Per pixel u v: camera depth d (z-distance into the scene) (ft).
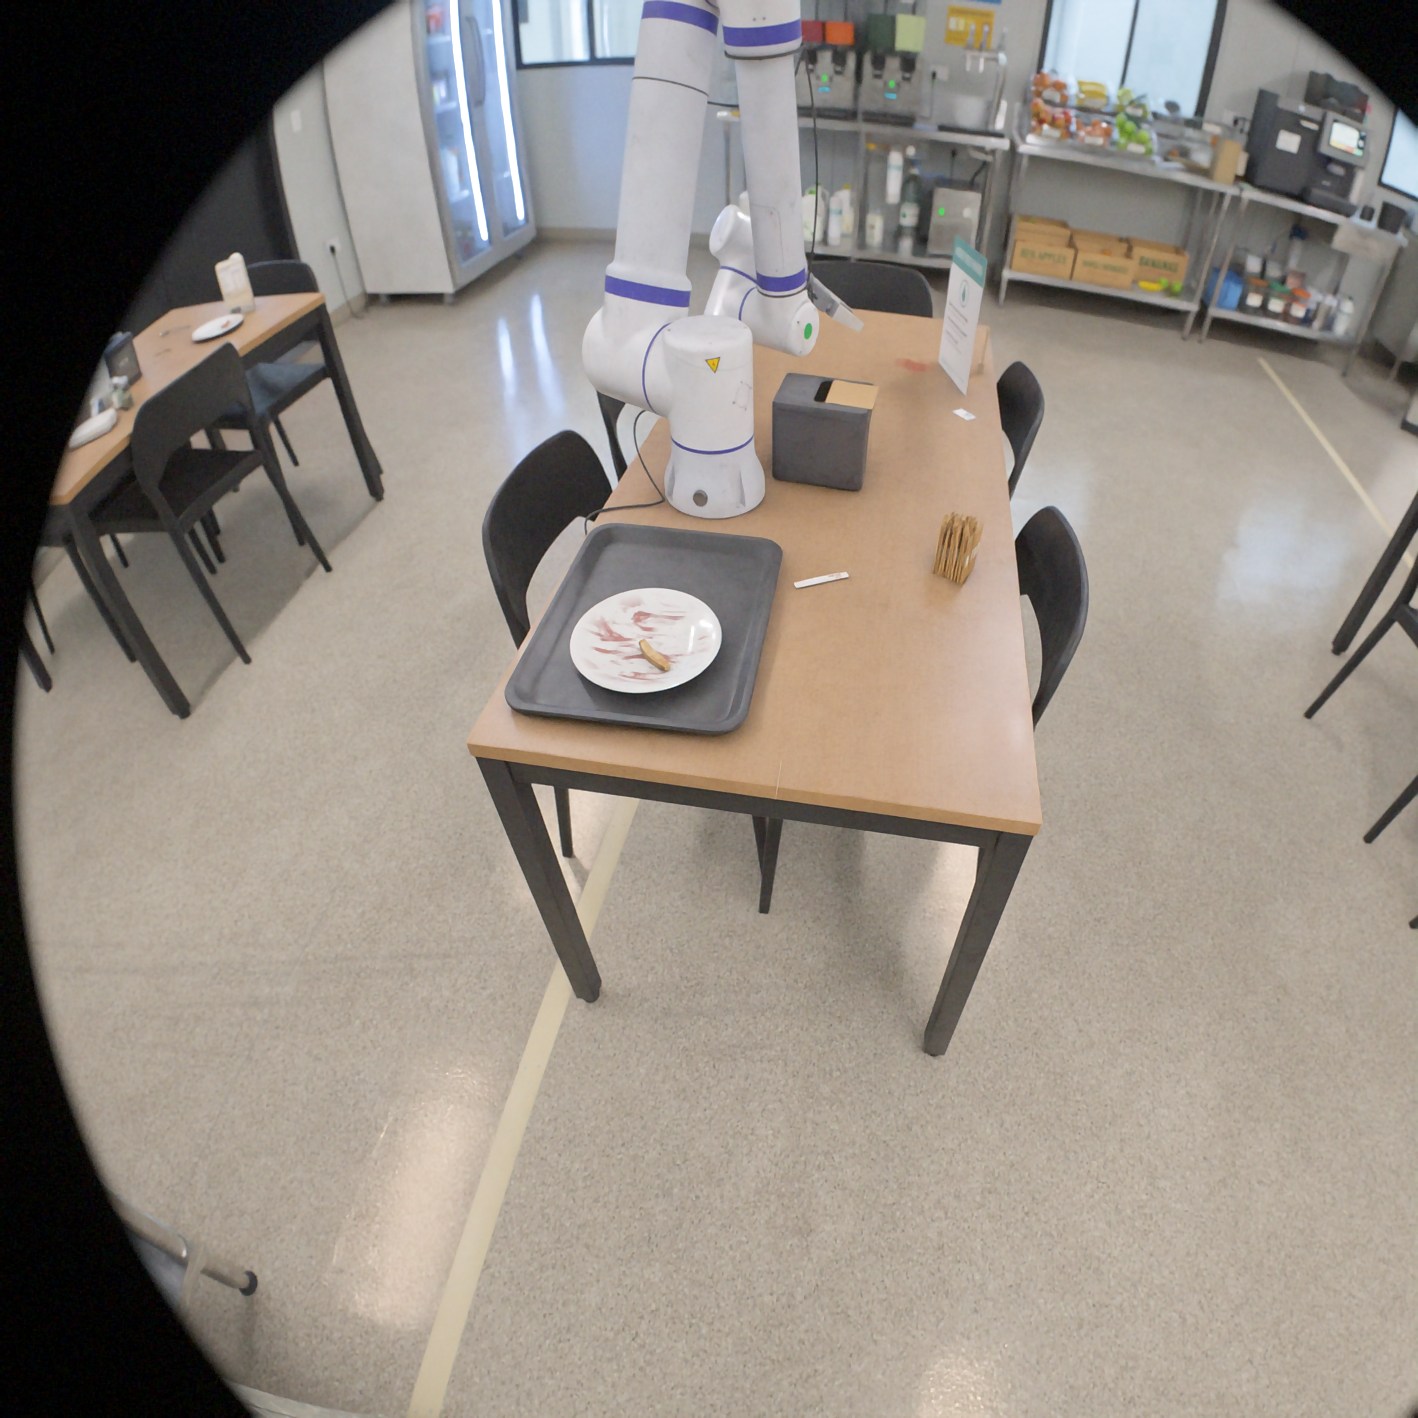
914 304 7.667
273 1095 4.348
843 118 13.326
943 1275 4.053
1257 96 12.707
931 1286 4.013
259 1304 3.564
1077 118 13.046
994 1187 4.379
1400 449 12.416
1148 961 5.437
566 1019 4.882
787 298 4.384
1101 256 14.087
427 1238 3.950
